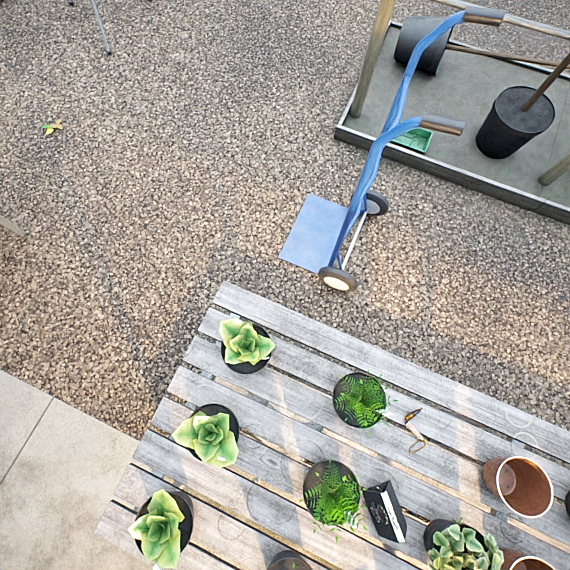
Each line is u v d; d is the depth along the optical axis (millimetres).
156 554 759
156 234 1966
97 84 2285
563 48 2382
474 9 906
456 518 910
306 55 2364
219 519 907
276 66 2334
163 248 1941
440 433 970
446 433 970
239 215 2003
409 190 2055
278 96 2259
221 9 2489
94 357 1764
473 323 1821
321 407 989
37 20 2448
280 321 1062
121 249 1939
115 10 2482
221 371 1018
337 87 2282
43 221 1989
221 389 1003
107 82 2290
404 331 1808
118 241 1953
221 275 1895
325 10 2489
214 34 2418
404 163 2096
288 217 2000
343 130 2067
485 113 2172
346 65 2338
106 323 1816
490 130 1946
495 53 2062
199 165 2102
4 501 1576
